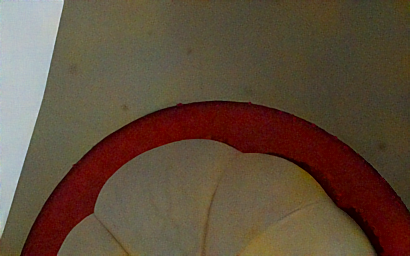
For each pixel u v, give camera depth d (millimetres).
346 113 162
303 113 164
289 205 120
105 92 175
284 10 171
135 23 178
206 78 171
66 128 175
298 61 167
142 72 175
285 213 118
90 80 177
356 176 129
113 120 173
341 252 118
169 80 173
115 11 180
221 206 118
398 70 162
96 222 127
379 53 164
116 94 175
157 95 172
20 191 174
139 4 179
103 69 177
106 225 124
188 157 125
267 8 172
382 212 127
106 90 176
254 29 171
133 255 117
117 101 174
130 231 119
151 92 173
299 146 132
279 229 116
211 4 175
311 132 132
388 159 158
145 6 179
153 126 139
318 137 132
